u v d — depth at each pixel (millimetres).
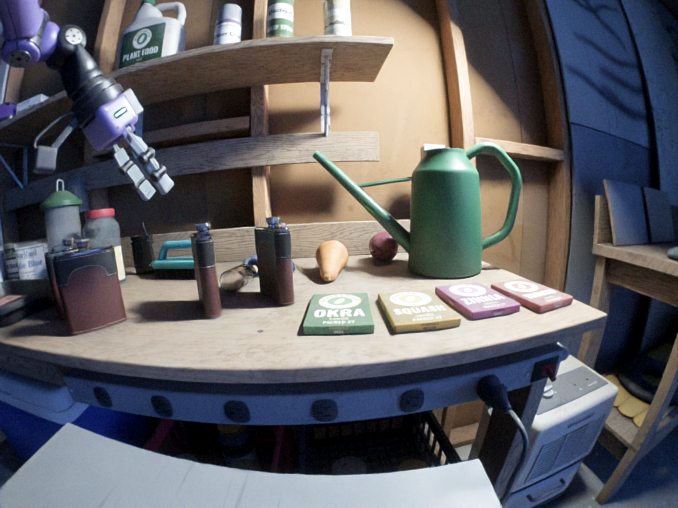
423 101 825
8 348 225
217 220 842
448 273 515
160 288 515
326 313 357
